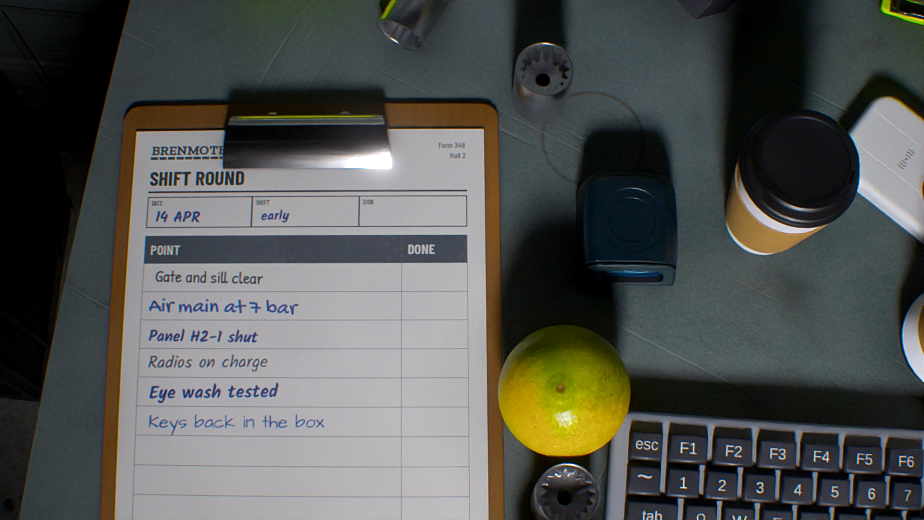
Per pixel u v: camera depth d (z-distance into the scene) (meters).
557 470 0.689
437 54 0.797
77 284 0.751
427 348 0.742
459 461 0.725
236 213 0.761
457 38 0.800
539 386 0.675
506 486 0.726
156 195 0.763
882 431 0.720
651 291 0.760
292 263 0.753
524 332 0.751
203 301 0.746
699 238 0.769
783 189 0.667
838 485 0.707
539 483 0.687
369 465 0.723
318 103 0.786
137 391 0.730
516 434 0.696
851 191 0.666
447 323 0.746
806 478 0.708
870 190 0.767
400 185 0.768
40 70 1.313
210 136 0.774
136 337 0.739
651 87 0.795
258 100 0.785
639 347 0.750
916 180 0.768
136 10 0.800
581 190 0.759
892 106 0.781
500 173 0.777
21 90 1.375
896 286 0.765
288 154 0.765
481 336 0.745
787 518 0.702
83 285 0.751
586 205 0.747
